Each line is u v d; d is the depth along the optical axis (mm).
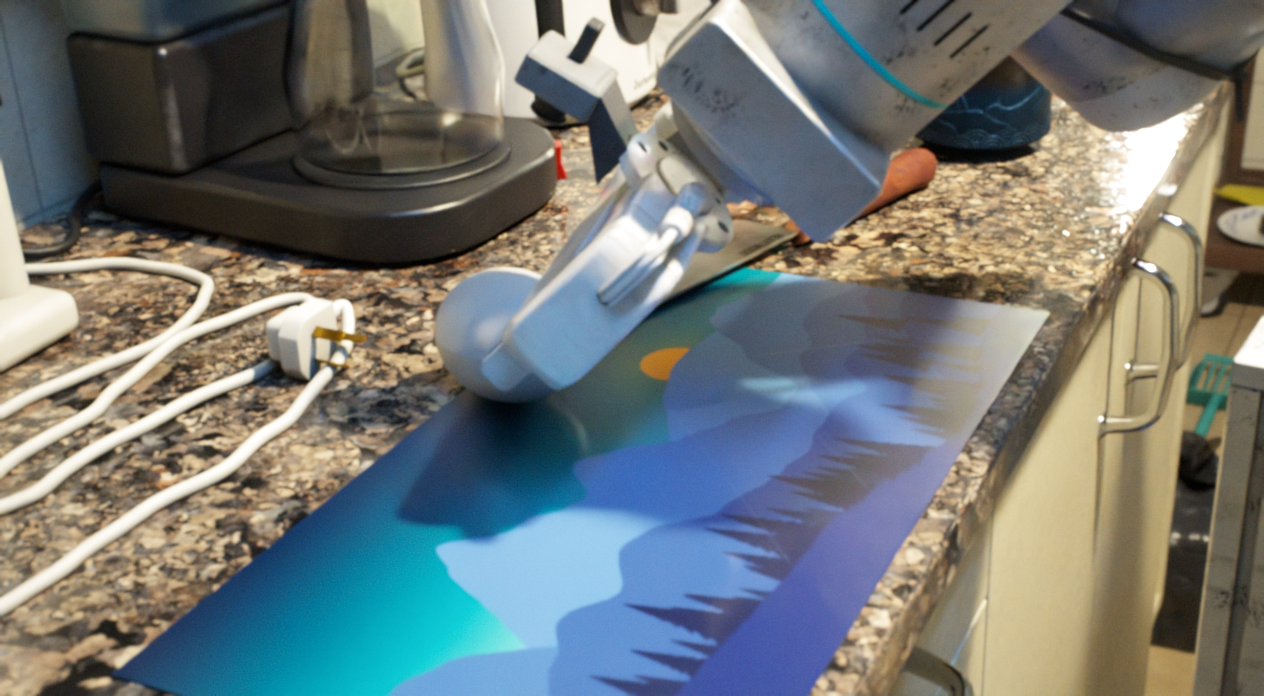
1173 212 1365
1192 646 2099
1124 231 969
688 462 743
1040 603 1112
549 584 659
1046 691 1189
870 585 651
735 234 966
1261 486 954
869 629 627
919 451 744
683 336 861
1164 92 759
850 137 660
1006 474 769
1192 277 1233
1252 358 926
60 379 830
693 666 608
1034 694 1146
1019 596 1041
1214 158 1703
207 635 638
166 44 974
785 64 656
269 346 835
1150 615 1689
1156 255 1322
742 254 937
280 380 834
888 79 651
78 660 629
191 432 788
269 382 833
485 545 687
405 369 840
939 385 801
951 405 782
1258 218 3027
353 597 657
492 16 1141
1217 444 2141
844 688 596
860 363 825
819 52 650
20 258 876
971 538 724
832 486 720
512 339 678
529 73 714
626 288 652
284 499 729
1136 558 1521
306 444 773
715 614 637
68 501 735
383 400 811
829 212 660
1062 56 755
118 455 771
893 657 634
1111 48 745
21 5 1021
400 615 644
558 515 706
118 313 916
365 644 628
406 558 680
